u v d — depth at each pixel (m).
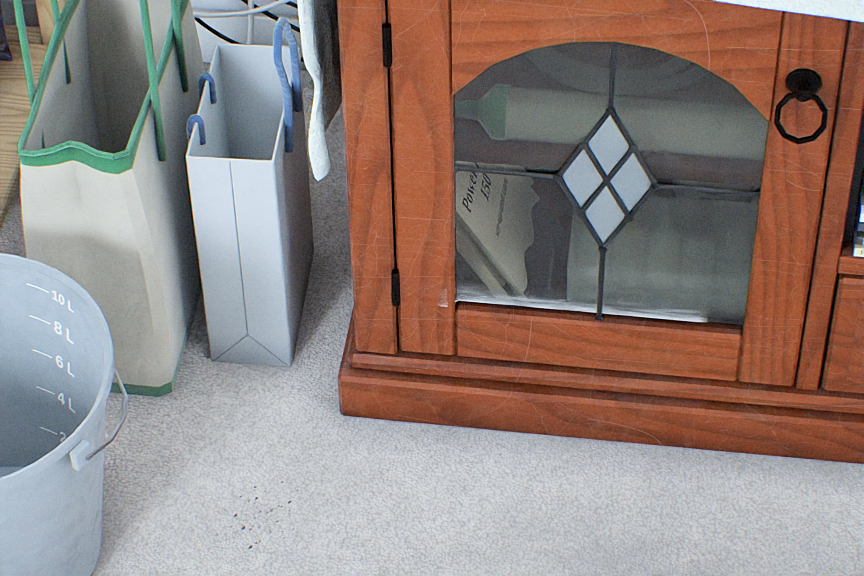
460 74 1.950
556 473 2.220
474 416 2.243
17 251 2.444
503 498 2.199
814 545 2.152
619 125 1.976
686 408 2.197
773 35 1.871
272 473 2.225
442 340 2.199
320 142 2.029
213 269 2.228
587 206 2.052
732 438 2.215
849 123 1.931
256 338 2.295
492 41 1.918
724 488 2.203
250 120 2.305
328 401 2.289
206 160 2.121
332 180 2.514
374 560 2.149
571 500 2.196
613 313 2.153
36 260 2.165
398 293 2.154
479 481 2.214
